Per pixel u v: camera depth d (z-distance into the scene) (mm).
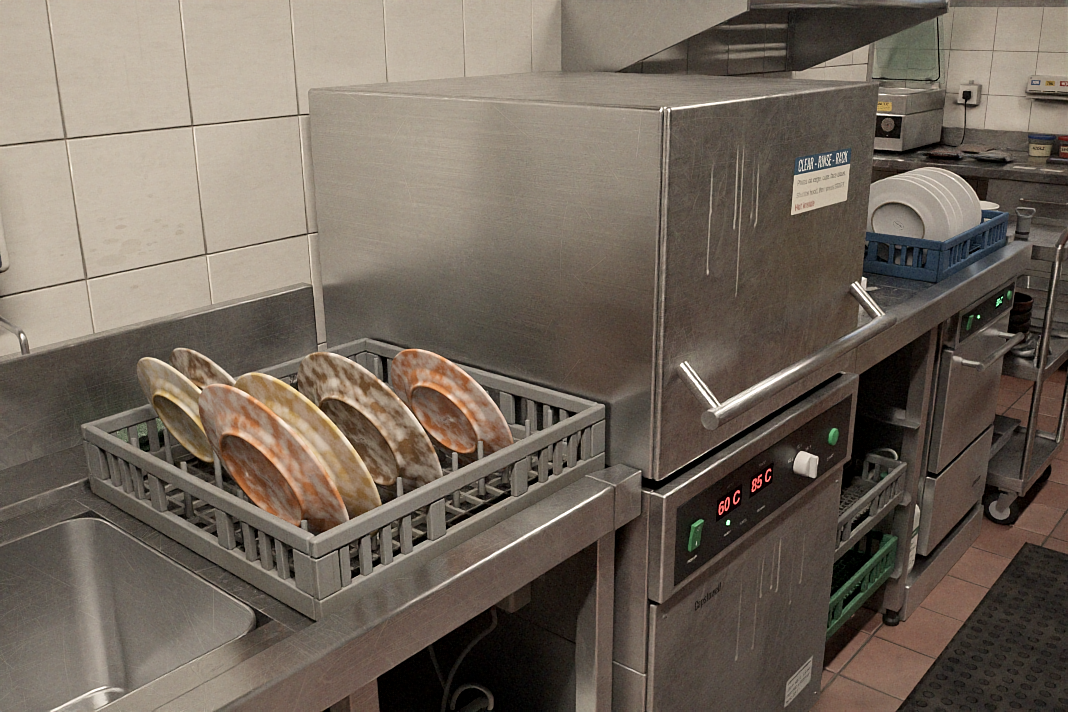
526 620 1623
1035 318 4385
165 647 1252
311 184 1751
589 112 1293
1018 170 4140
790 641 1866
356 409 1178
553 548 1256
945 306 2250
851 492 2475
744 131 1360
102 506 1331
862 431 2658
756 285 1475
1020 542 2964
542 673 1628
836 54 2887
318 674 988
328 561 1052
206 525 1279
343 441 1072
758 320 1503
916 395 2369
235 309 1646
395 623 1060
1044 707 2239
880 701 2283
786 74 2977
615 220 1309
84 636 1335
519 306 1458
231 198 1635
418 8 1854
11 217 1375
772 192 1456
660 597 1422
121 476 1298
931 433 2542
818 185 1567
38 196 1397
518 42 2076
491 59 2026
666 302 1295
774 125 1421
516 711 1696
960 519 2894
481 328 1520
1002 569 2822
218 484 1299
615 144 1279
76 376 1460
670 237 1271
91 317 1496
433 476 1187
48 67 1372
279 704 957
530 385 1464
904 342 2088
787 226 1514
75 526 1299
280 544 1080
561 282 1395
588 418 1364
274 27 1631
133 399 1537
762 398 1393
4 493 1329
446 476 1176
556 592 1558
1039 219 3159
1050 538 2985
